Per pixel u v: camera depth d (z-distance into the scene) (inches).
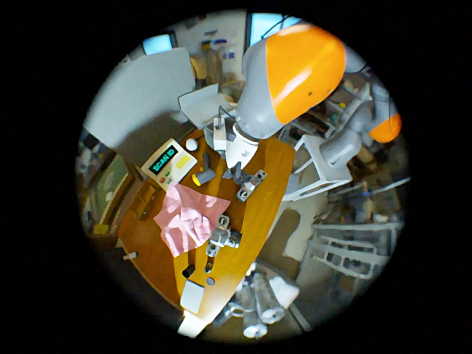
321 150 18.27
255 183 11.27
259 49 2.10
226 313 11.16
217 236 8.40
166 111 12.29
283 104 3.66
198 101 13.62
